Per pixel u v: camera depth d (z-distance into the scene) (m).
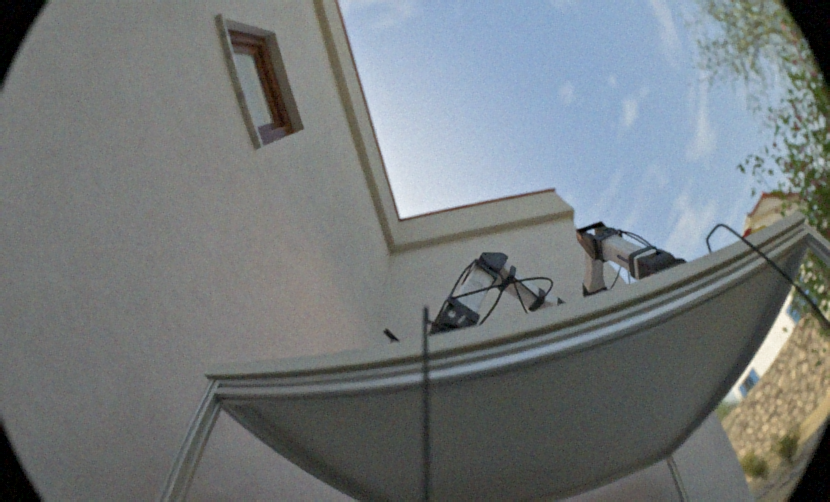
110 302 0.363
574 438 0.489
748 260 0.240
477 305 0.558
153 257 0.500
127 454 0.285
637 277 0.496
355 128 2.374
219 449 0.533
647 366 0.362
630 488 0.757
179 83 0.580
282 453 0.481
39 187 0.201
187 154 0.635
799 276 0.680
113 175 0.391
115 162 0.394
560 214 2.744
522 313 1.874
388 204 3.020
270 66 1.233
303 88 1.492
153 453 0.347
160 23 0.449
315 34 1.766
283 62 1.258
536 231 2.687
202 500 0.403
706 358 0.375
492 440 0.463
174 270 0.561
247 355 0.765
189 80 0.620
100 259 0.352
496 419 0.416
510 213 2.952
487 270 0.676
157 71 0.487
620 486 0.788
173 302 0.540
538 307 0.718
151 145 0.502
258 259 0.928
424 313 0.321
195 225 0.655
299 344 1.070
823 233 0.459
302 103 1.462
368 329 1.908
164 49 0.494
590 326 0.291
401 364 0.335
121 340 0.371
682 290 0.269
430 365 0.322
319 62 1.803
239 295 0.795
